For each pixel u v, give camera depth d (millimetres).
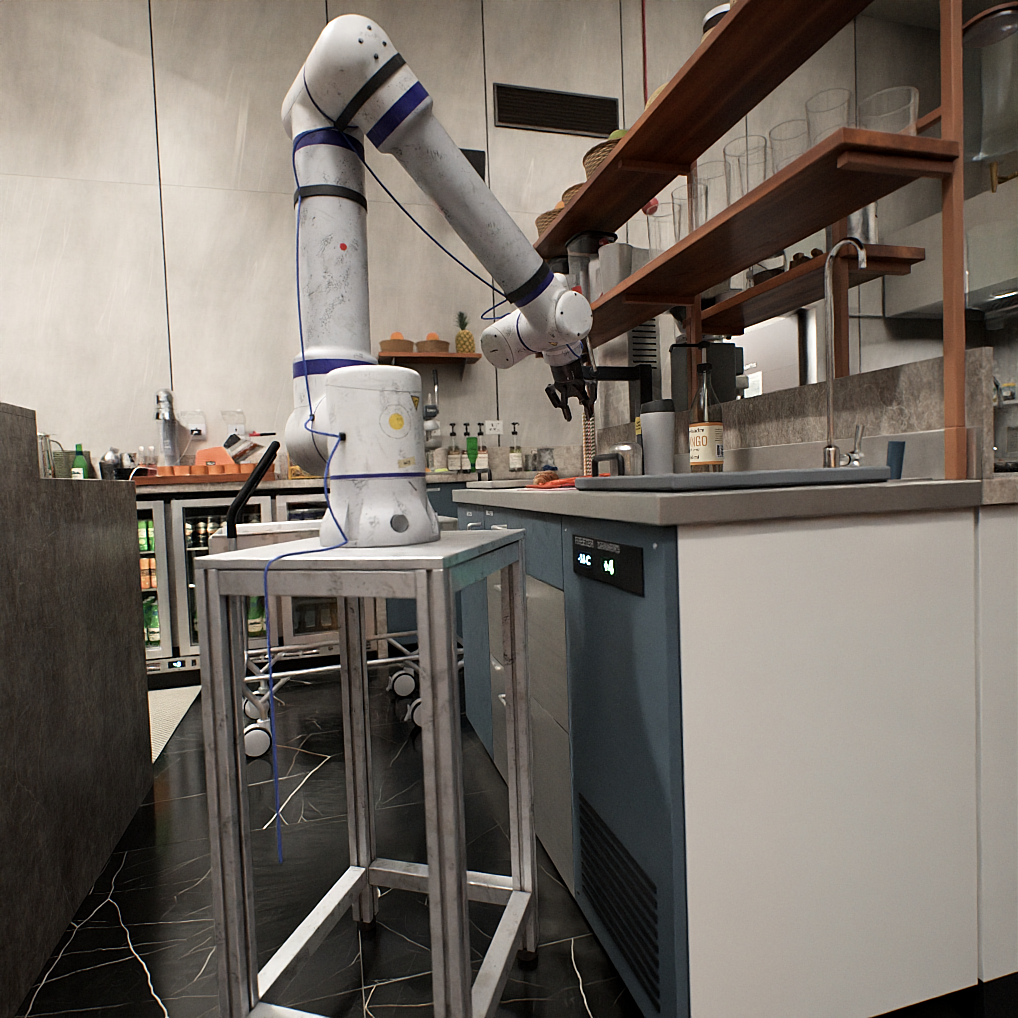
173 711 2687
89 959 1276
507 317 1416
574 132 4073
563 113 4059
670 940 879
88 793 1516
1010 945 1025
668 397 4318
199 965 1248
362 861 1316
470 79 3906
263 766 2133
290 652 3172
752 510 865
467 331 3798
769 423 1435
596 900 1130
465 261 3930
